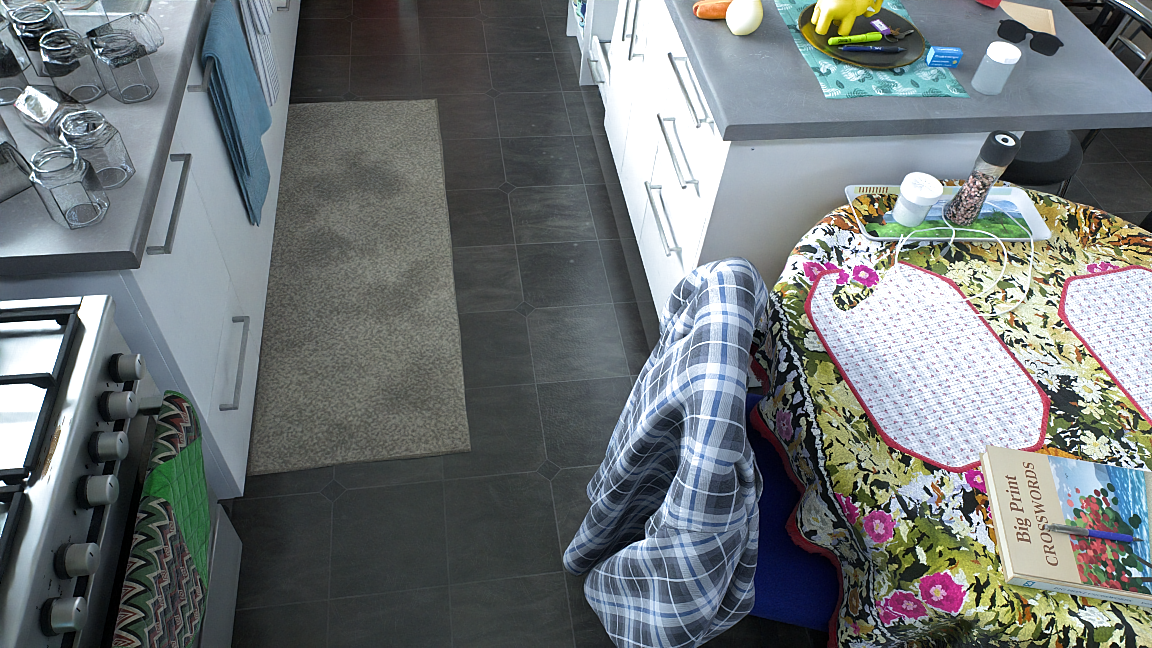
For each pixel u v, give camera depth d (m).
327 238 2.490
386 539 1.894
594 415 2.160
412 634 1.761
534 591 1.843
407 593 1.817
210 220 1.647
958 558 1.127
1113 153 3.116
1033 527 1.159
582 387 2.216
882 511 1.169
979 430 1.291
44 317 1.100
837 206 1.752
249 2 1.996
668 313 1.518
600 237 2.597
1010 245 1.582
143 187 1.240
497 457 2.056
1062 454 1.275
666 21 1.932
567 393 2.199
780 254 1.845
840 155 1.639
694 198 1.813
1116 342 1.436
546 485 2.016
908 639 1.268
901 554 1.147
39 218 1.182
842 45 1.704
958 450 1.263
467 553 1.888
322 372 2.172
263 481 1.963
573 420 2.145
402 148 2.792
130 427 1.194
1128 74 1.732
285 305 2.309
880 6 1.707
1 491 0.932
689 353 1.179
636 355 2.301
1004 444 1.277
